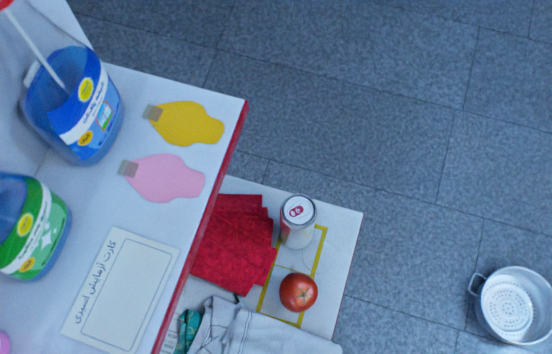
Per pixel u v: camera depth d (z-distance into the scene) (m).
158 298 0.534
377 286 1.769
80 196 0.576
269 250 0.871
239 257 0.864
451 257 1.801
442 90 2.034
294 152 1.948
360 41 2.119
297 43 2.119
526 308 1.736
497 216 1.851
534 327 1.712
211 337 0.826
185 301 0.870
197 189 0.577
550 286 1.668
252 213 0.906
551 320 1.658
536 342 1.608
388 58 2.089
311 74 2.067
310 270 0.885
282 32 2.139
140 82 0.627
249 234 0.877
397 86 2.043
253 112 2.010
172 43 2.126
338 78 2.059
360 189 1.893
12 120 0.522
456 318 1.729
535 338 1.663
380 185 1.898
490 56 2.086
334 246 0.900
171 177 0.582
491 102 2.013
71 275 0.545
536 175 1.904
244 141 1.967
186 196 0.574
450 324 1.723
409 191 1.888
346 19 2.158
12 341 0.522
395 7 2.176
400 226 1.842
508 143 1.951
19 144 0.544
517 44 2.105
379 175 1.911
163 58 2.101
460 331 1.714
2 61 0.483
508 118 1.988
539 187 1.888
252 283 0.857
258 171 1.923
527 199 1.872
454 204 1.868
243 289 0.857
